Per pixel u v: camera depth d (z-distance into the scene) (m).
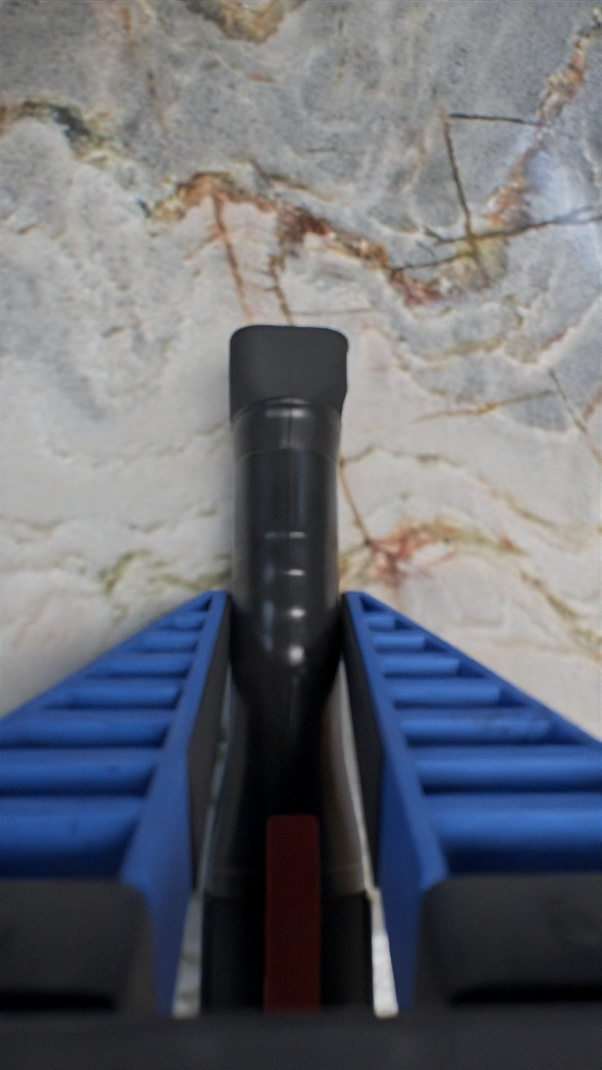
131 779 0.095
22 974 0.062
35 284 0.199
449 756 0.096
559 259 0.217
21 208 0.205
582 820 0.085
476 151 0.226
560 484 0.196
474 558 0.188
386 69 0.232
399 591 0.184
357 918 0.134
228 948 0.129
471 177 0.223
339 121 0.225
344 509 0.189
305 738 0.143
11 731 0.104
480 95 0.233
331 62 0.231
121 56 0.224
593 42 0.244
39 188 0.208
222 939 0.130
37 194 0.207
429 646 0.139
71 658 0.172
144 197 0.210
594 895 0.071
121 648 0.132
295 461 0.160
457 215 0.219
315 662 0.148
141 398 0.192
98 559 0.179
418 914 0.074
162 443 0.189
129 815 0.083
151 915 0.074
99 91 0.220
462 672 0.128
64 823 0.083
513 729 0.107
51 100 0.217
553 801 0.086
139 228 0.207
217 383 0.196
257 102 0.224
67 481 0.184
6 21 0.224
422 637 0.140
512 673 0.181
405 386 0.201
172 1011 0.088
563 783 0.097
